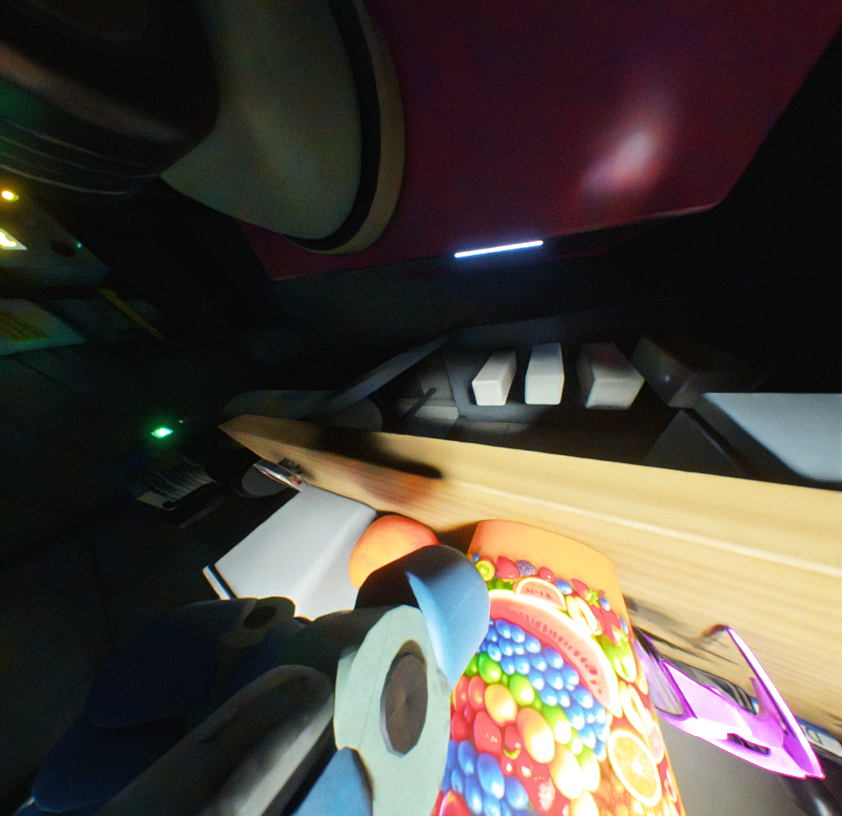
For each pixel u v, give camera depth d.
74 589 0.622
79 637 0.501
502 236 0.198
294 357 1.503
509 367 0.531
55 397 0.853
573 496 0.080
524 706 0.056
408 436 0.140
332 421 0.589
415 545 0.164
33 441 0.823
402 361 0.469
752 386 0.383
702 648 0.145
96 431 0.940
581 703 0.056
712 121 0.125
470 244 0.212
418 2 0.132
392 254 0.246
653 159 0.141
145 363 1.039
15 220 0.578
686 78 0.119
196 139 0.101
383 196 0.188
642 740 0.054
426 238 0.222
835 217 0.403
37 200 0.598
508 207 0.183
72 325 0.664
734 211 0.439
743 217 0.440
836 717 0.144
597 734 0.052
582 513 0.075
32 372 0.810
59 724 0.378
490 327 0.600
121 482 1.009
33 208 0.596
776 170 0.392
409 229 0.222
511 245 0.227
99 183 0.116
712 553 0.062
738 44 0.109
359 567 0.157
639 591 0.109
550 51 0.128
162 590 0.561
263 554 0.207
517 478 0.092
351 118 0.144
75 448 0.900
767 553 0.055
